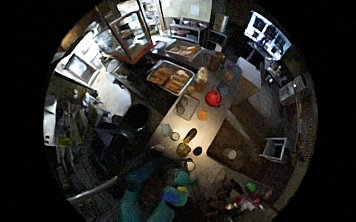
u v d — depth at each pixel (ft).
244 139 4.802
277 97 5.055
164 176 1.811
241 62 2.873
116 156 2.838
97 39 1.296
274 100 5.045
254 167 4.218
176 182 0.976
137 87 3.110
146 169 1.604
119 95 6.161
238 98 4.269
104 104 6.182
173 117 2.234
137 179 1.117
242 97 3.952
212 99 1.897
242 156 4.575
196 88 2.143
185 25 3.691
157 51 2.811
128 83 3.205
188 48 2.535
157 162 2.036
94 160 2.220
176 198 0.655
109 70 3.796
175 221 2.061
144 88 3.276
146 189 3.805
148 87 3.474
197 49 2.504
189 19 3.548
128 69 3.672
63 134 1.337
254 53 3.364
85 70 5.338
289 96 3.009
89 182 1.372
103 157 2.989
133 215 0.383
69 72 2.724
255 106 5.155
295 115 2.345
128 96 6.040
